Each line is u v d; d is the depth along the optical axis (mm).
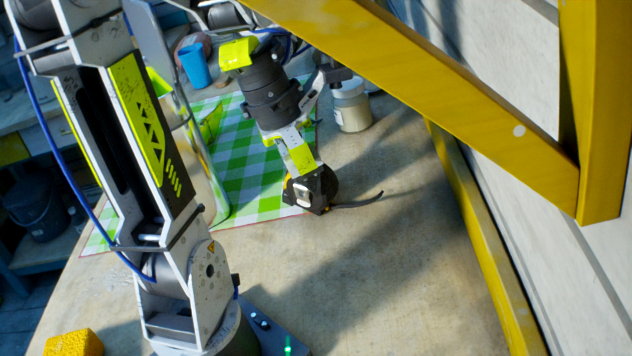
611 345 238
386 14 172
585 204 203
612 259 225
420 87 175
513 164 196
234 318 440
